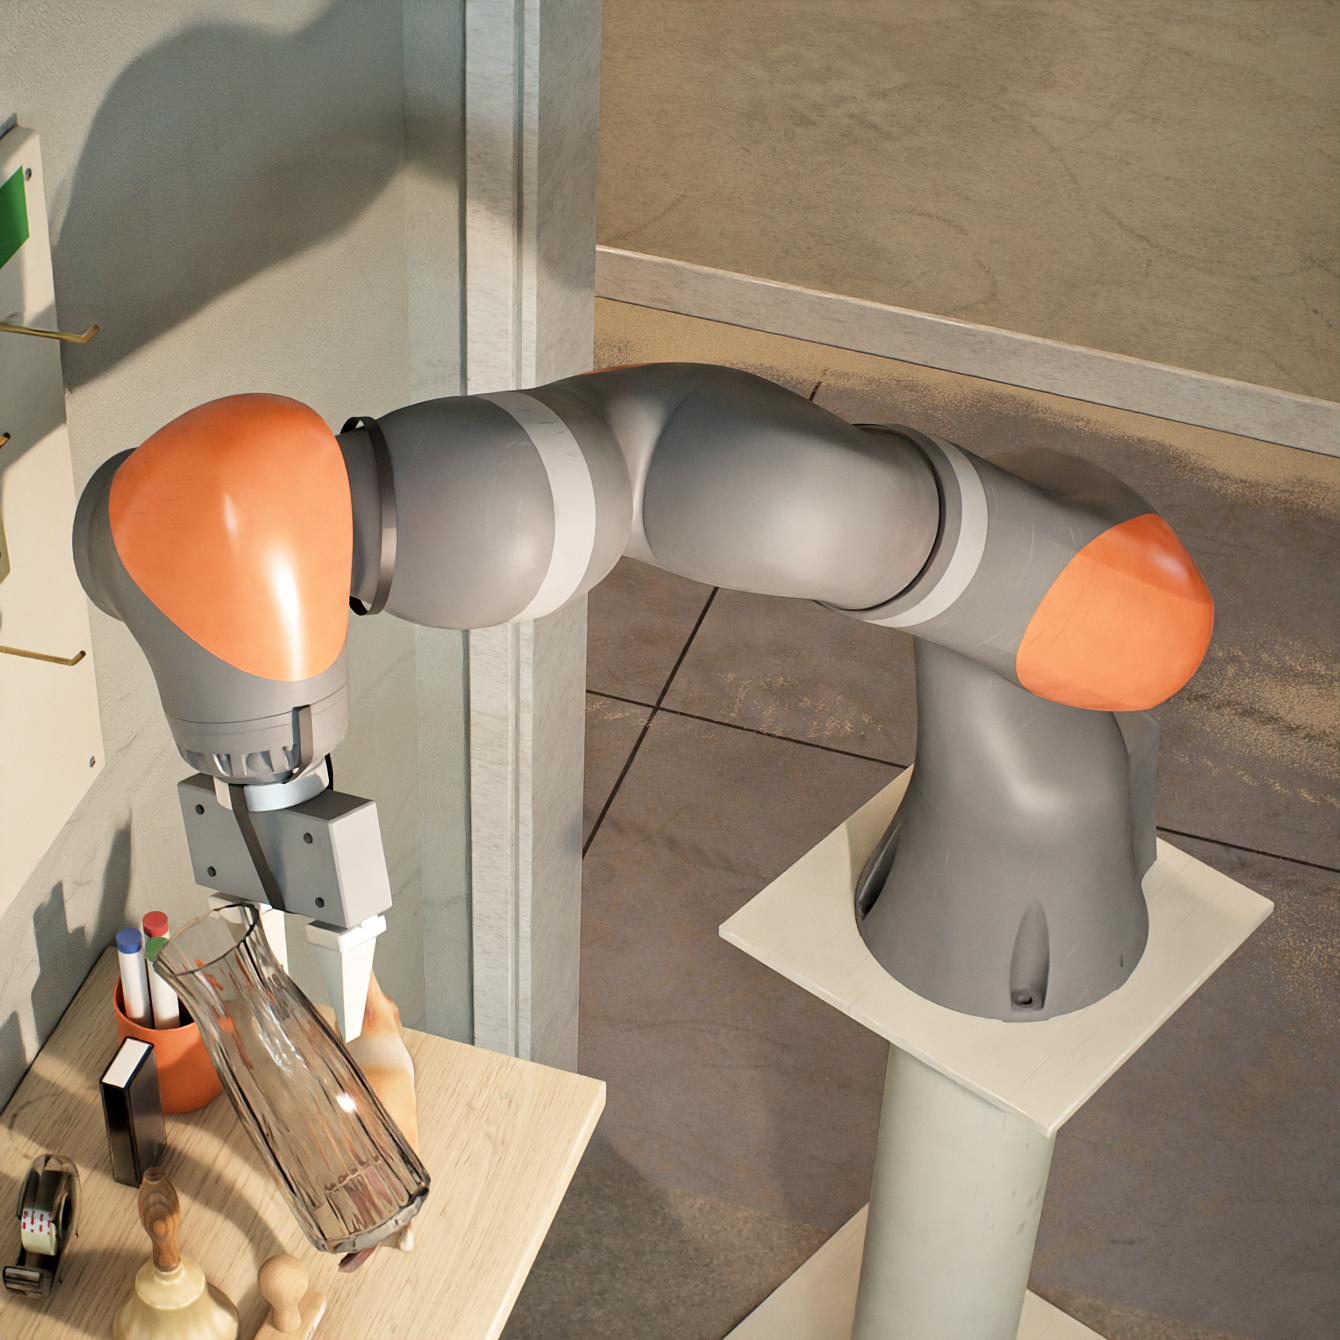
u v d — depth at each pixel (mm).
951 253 4279
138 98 1907
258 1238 1994
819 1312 3107
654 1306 3124
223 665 1620
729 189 4329
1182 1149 3302
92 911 2154
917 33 4073
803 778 3734
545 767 2852
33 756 1946
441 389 2559
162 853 2263
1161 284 4199
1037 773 2330
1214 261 4148
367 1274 1975
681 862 3618
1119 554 2151
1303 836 3682
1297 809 3718
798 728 3802
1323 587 4047
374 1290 1966
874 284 4353
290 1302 1887
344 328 2380
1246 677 3901
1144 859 2540
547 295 2496
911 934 2429
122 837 2178
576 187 2503
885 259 4320
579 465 1763
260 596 1602
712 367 1932
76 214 1861
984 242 4250
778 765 3750
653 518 1900
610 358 4386
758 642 3924
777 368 4380
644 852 3629
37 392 1825
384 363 2492
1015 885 2366
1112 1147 3303
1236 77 3959
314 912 1687
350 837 1662
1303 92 3941
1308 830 3690
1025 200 4185
